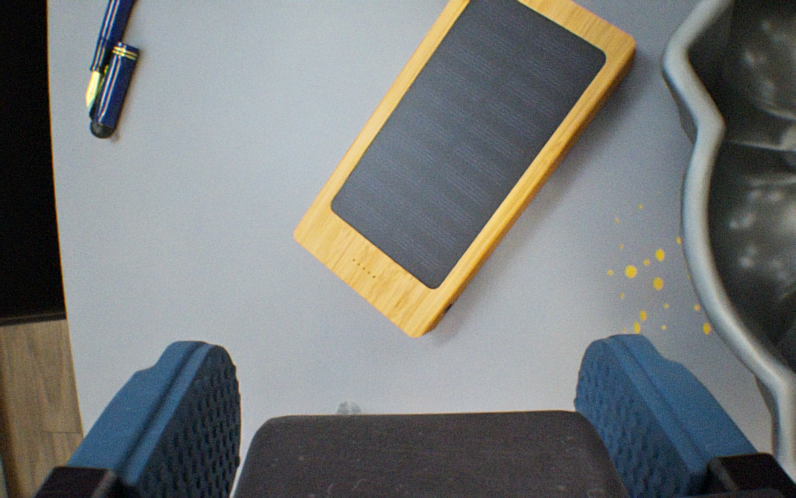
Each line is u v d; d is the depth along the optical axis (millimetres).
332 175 239
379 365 253
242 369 278
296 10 267
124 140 304
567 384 226
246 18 276
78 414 1325
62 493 72
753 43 189
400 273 229
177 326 292
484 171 218
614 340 116
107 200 309
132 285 302
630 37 198
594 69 204
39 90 411
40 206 408
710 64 148
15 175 391
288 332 269
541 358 229
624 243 218
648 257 215
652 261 215
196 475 102
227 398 123
